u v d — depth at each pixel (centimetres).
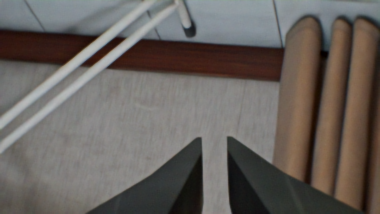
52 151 207.3
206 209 193.9
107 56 188.6
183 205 21.1
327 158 172.8
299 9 188.6
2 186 205.9
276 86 203.4
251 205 21.1
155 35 211.7
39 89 179.8
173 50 211.0
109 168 202.6
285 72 188.0
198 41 210.6
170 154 201.2
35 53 218.1
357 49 180.4
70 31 217.9
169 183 21.1
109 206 19.6
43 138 209.2
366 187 184.1
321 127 175.6
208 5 194.0
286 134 178.0
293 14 191.0
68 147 206.9
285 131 179.0
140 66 210.8
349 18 188.3
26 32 221.3
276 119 199.9
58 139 208.3
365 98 178.7
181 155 23.6
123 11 203.5
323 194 19.9
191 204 22.5
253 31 201.2
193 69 207.7
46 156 207.0
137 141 204.2
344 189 168.5
